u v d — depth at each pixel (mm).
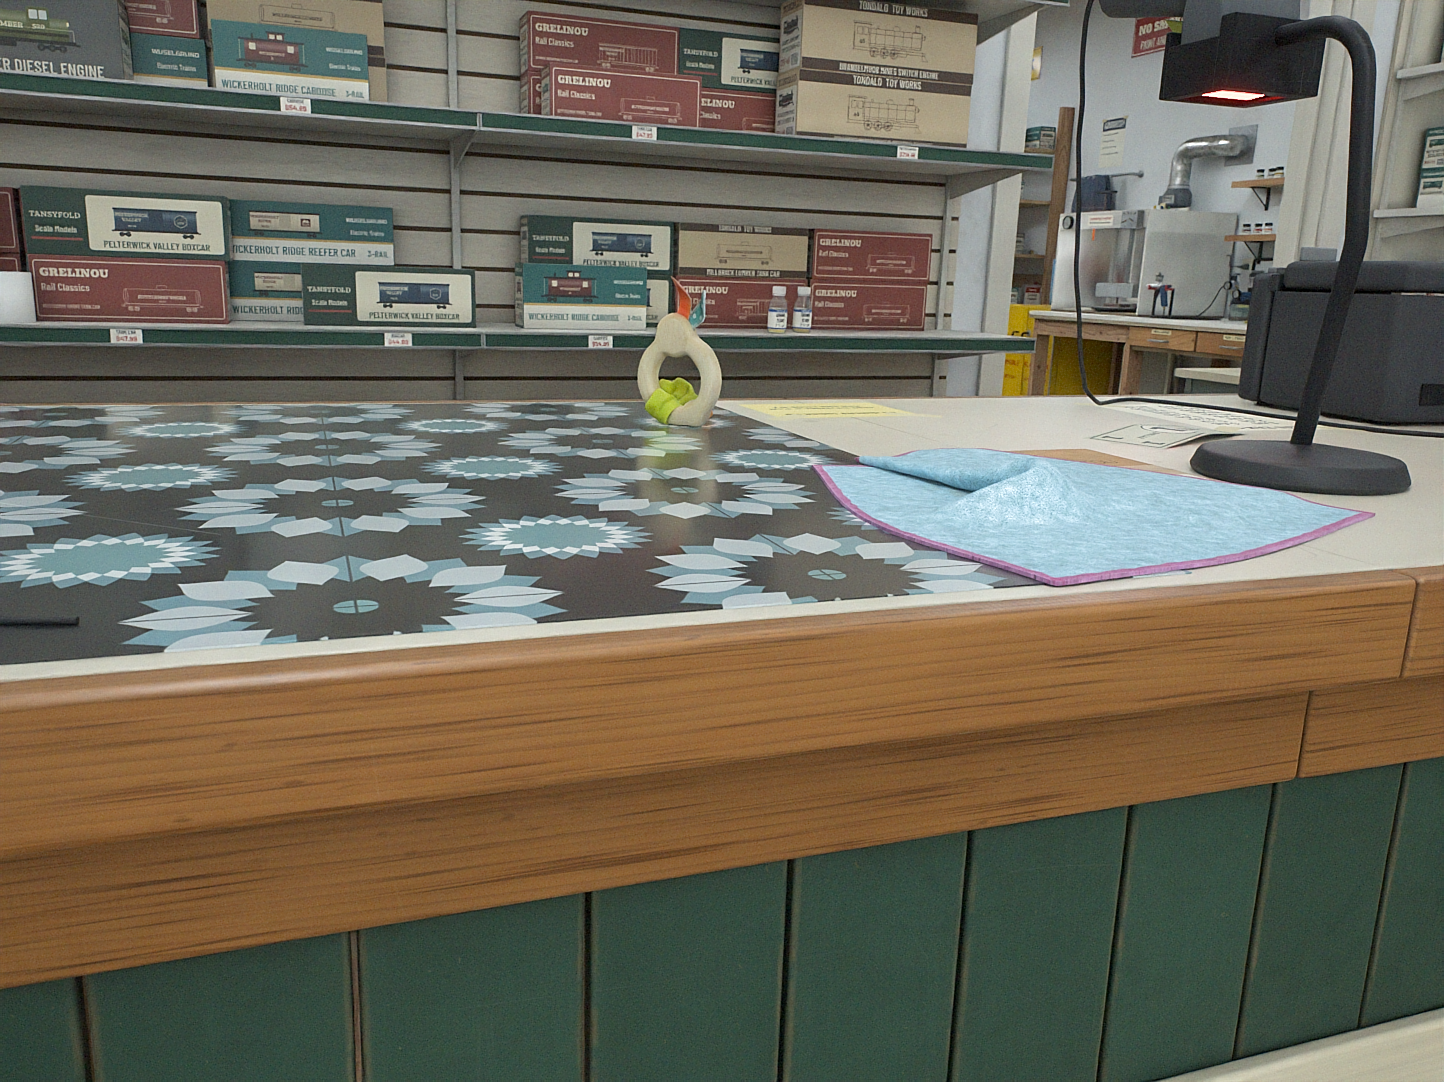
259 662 343
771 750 397
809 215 2589
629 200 2447
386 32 2206
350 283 2070
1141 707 453
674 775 436
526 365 2443
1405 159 3153
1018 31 2661
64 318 1929
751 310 2481
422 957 430
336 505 561
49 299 1915
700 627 390
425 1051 440
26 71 1735
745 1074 496
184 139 2129
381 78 2127
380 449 732
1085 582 466
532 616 394
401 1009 432
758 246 2451
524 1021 452
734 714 389
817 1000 500
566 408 976
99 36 1841
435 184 2298
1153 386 6295
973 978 529
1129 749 515
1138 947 562
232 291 2120
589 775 375
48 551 459
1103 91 6779
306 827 391
